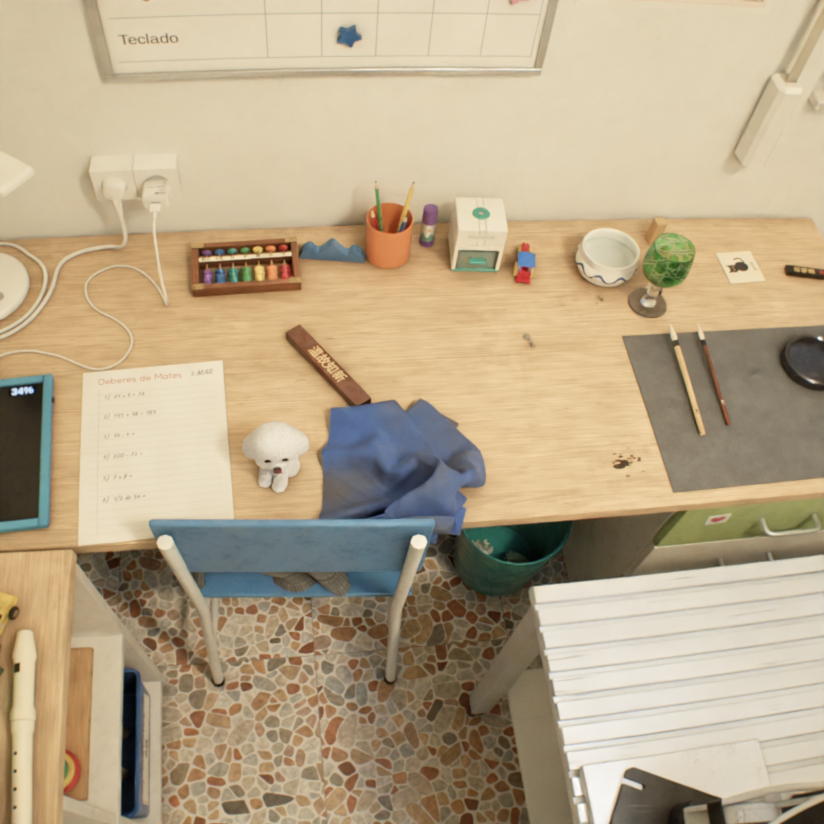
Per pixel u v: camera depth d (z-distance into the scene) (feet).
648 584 3.804
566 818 4.720
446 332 4.556
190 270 4.664
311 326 4.513
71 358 4.295
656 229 4.907
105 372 4.258
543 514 4.012
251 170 4.539
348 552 3.869
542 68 4.151
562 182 4.871
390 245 4.591
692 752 3.358
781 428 4.371
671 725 3.462
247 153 4.431
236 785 5.374
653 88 4.324
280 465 3.763
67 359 4.276
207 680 5.734
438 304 4.656
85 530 3.792
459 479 3.789
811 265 5.050
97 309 4.460
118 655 4.498
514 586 5.997
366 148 4.495
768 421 4.389
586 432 4.278
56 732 3.191
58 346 4.329
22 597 3.474
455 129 4.445
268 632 5.952
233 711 5.634
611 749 3.394
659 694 3.532
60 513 3.832
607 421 4.323
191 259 4.708
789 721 3.496
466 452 4.090
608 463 4.189
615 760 3.328
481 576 5.874
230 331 4.458
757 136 4.487
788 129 4.657
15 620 3.418
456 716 5.726
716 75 4.280
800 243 5.147
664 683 3.598
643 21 3.955
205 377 4.285
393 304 4.634
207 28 3.709
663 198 5.071
